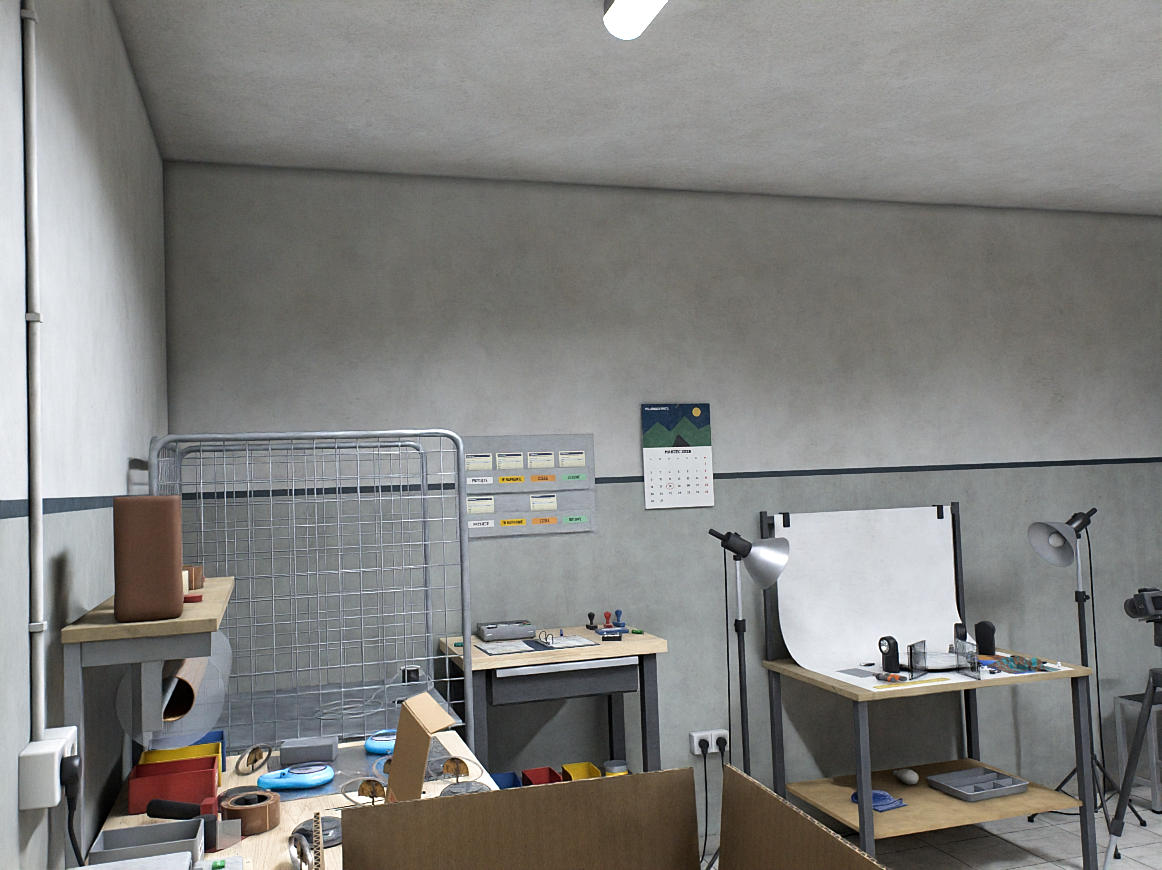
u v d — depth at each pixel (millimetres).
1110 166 3983
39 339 1451
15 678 1341
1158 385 4777
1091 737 4042
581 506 3878
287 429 3566
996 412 4490
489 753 3719
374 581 3628
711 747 3937
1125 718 4608
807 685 4130
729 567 4054
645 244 4022
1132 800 4422
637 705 3903
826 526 4133
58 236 1685
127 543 1576
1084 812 3677
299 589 3548
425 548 3244
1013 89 3120
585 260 3941
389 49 2664
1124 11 2611
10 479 1336
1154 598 2799
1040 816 4258
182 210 3501
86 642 1544
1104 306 4706
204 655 1593
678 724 3950
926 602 4256
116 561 1572
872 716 4214
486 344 3802
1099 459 4647
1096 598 4598
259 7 2409
